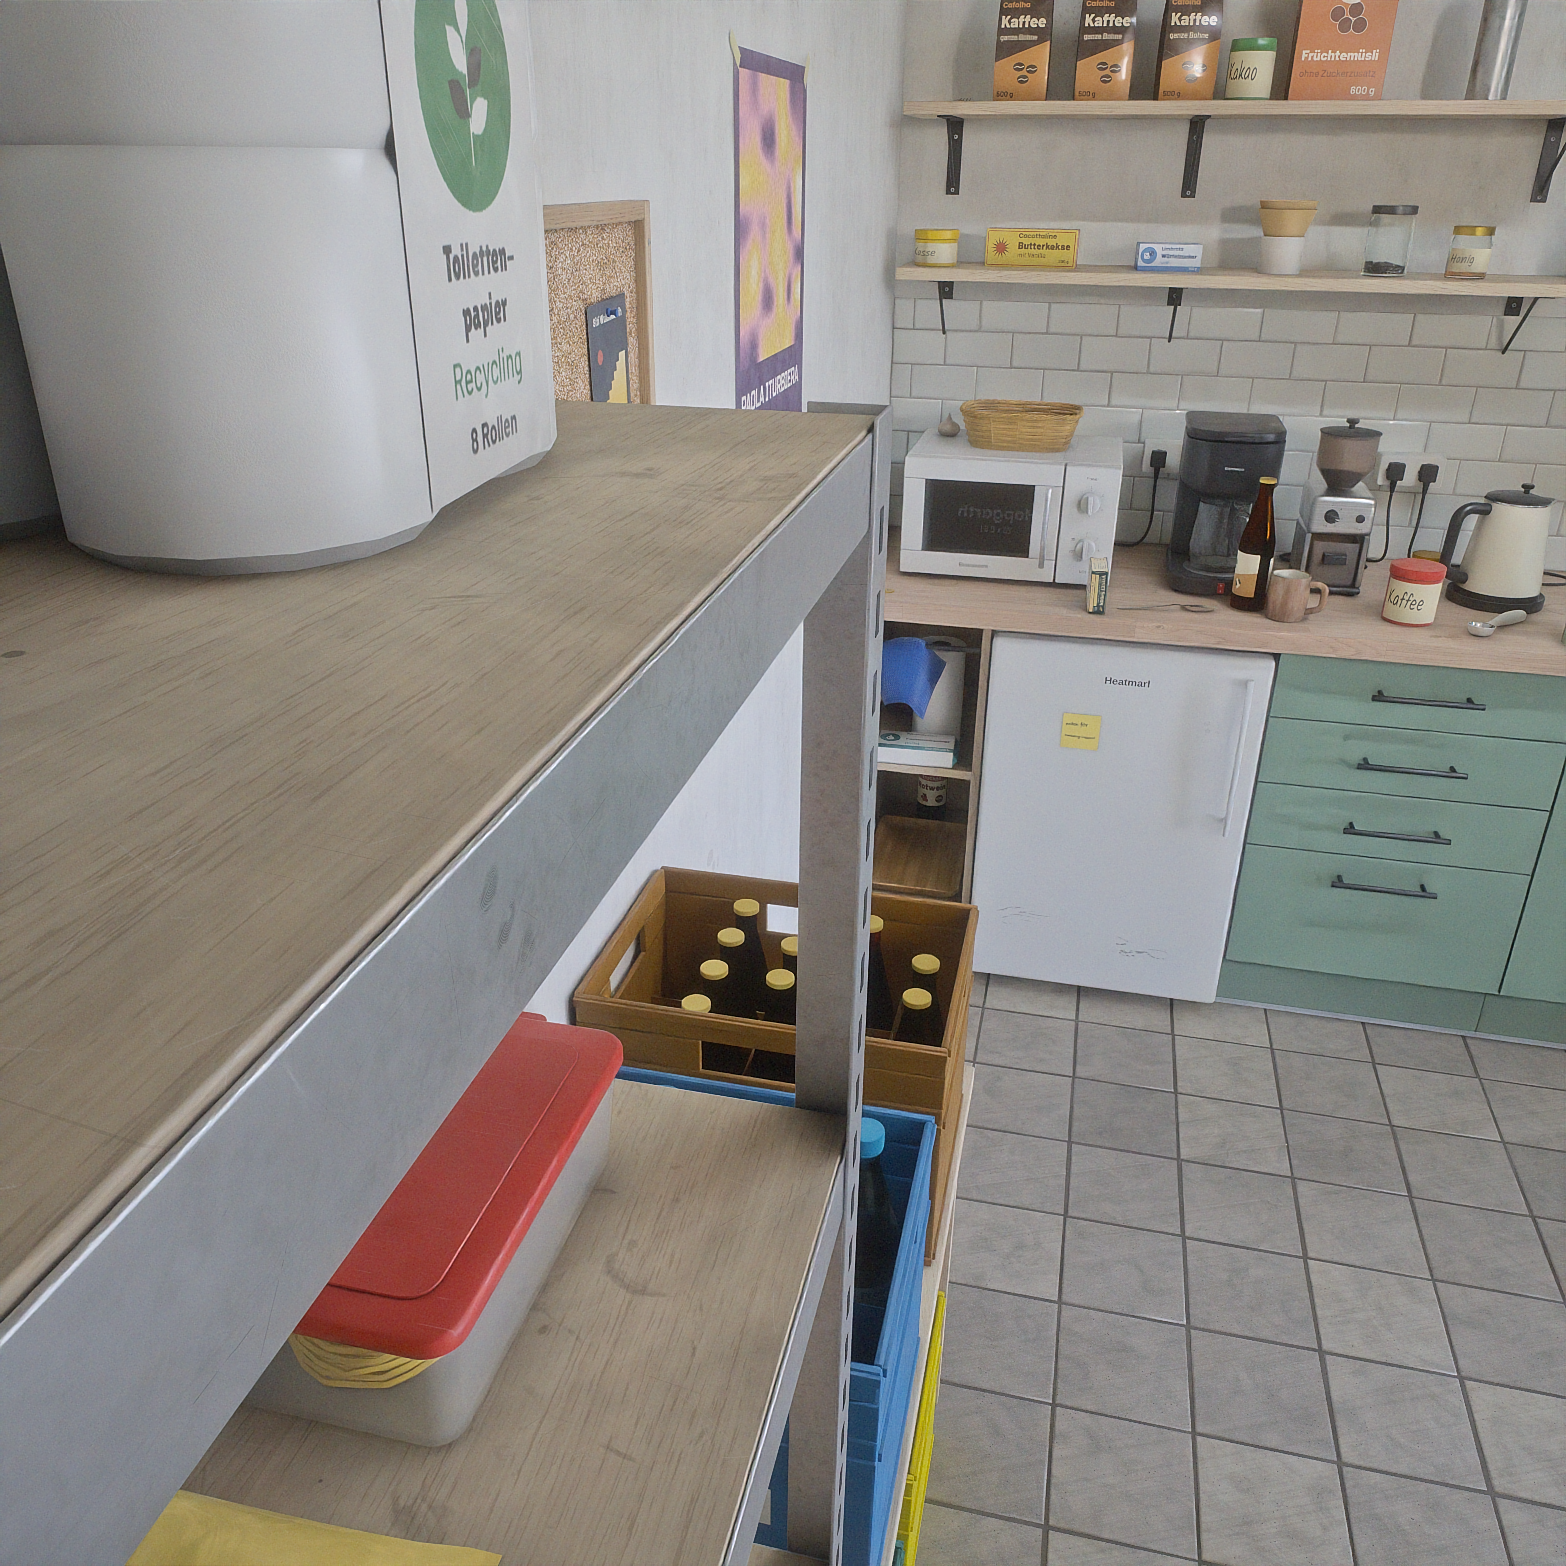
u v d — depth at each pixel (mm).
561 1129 604
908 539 2792
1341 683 2563
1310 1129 2592
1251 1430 1973
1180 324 2891
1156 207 2815
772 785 2307
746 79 1687
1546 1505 1868
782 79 1858
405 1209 556
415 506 363
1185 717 2648
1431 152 2658
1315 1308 2187
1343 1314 2174
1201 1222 2362
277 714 255
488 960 220
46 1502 130
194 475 323
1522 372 2773
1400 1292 2218
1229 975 2954
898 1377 1135
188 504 325
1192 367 2921
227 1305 157
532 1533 505
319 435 331
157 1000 168
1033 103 2569
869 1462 1006
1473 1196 2426
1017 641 2668
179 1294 148
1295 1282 2237
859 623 610
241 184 301
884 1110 1235
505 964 228
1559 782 2550
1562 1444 1956
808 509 431
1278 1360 2090
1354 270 2776
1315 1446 1949
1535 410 2797
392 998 189
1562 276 2671
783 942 1531
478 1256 534
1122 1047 2829
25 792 223
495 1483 524
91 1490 137
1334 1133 2582
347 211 319
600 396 1285
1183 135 2748
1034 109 2573
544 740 244
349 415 335
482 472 403
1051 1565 1779
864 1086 1360
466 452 389
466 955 212
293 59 299
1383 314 2791
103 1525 139
